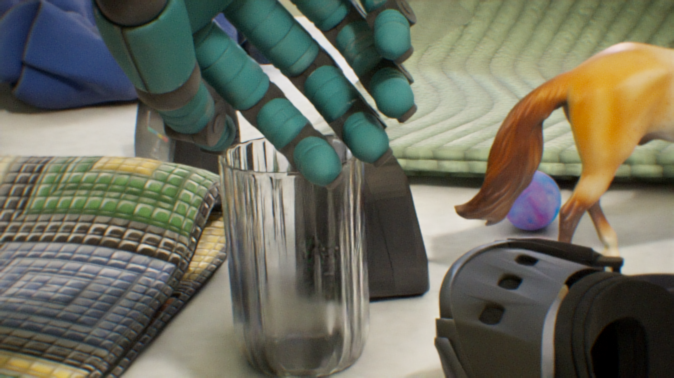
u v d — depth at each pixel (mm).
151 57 398
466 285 441
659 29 1113
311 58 457
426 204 836
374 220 648
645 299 486
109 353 589
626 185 849
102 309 631
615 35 1124
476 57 1135
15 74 1108
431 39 1164
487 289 441
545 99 641
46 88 1114
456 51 1149
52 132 1074
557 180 873
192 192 727
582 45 1130
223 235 764
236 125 887
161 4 385
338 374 596
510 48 1141
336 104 451
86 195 731
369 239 650
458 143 875
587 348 414
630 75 623
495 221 681
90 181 738
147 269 679
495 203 664
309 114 1081
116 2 379
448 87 1037
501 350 410
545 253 502
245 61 453
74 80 1120
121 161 753
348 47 448
